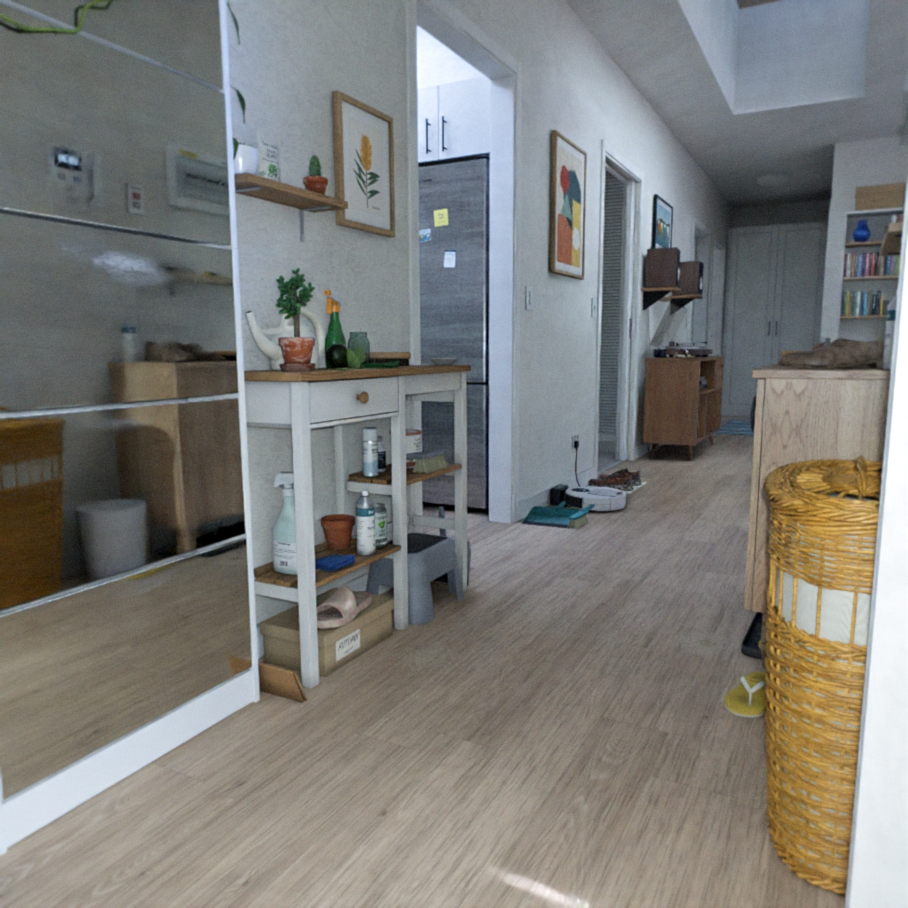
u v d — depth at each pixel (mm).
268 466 2059
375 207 2386
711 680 1910
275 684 1811
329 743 1613
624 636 2204
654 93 5194
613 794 1424
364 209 2333
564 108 3897
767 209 9274
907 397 787
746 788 1441
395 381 2128
